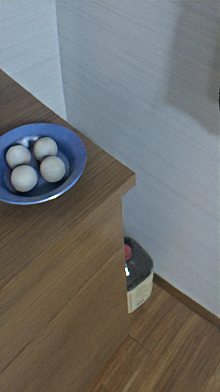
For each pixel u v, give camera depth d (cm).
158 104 61.1
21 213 31.9
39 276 32.5
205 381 85.2
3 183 32.9
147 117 64.8
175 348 91.0
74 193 35.7
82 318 49.2
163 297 103.4
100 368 76.2
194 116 57.4
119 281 57.1
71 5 62.0
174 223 79.1
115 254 49.7
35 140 38.4
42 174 33.9
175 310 100.7
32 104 45.3
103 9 57.5
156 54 55.5
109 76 65.5
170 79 56.4
